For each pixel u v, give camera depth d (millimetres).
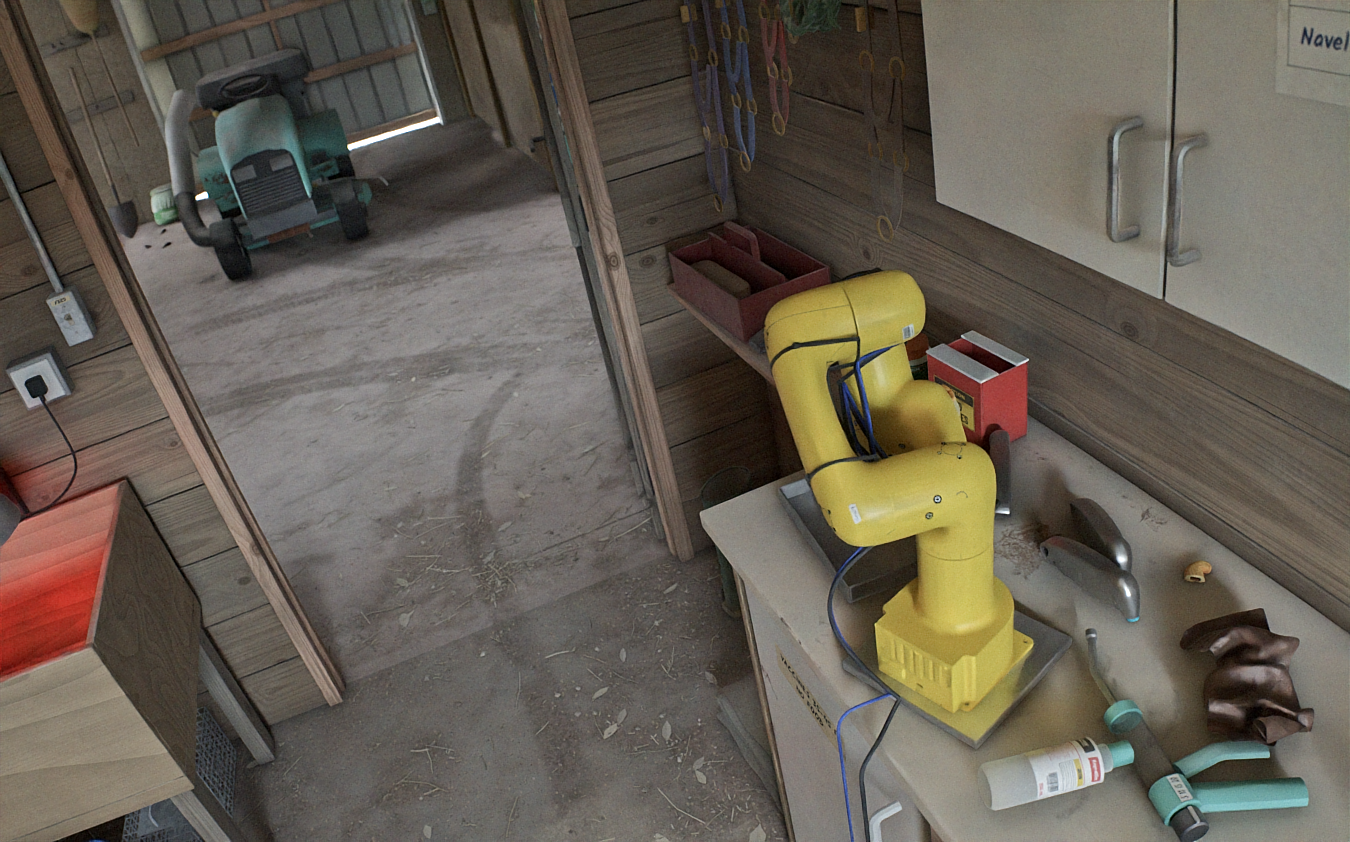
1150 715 951
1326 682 929
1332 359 660
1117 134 751
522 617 2620
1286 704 899
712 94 2127
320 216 5735
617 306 2295
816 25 1444
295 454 3649
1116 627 1062
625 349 2368
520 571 2793
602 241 2197
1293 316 682
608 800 2055
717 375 2471
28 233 1666
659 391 2424
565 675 2404
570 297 4434
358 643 2643
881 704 1039
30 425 1843
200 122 7694
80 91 6899
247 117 5361
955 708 990
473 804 2104
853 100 1601
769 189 2067
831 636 1140
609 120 2063
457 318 4478
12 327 1748
